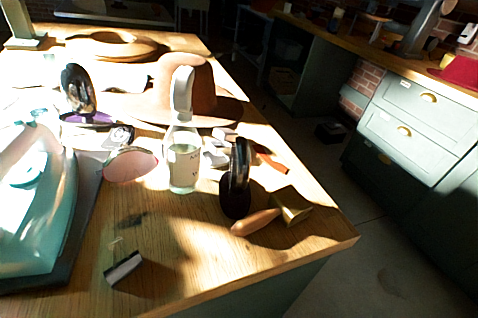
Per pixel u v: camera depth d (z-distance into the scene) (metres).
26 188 0.341
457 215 1.216
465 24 1.572
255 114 0.814
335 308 1.117
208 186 0.518
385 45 1.792
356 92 2.353
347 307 1.129
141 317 0.323
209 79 0.711
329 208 0.527
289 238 0.449
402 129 1.390
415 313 1.160
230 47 2.727
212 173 0.552
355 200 1.718
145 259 0.375
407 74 1.329
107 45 0.977
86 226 0.393
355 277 1.255
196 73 0.673
